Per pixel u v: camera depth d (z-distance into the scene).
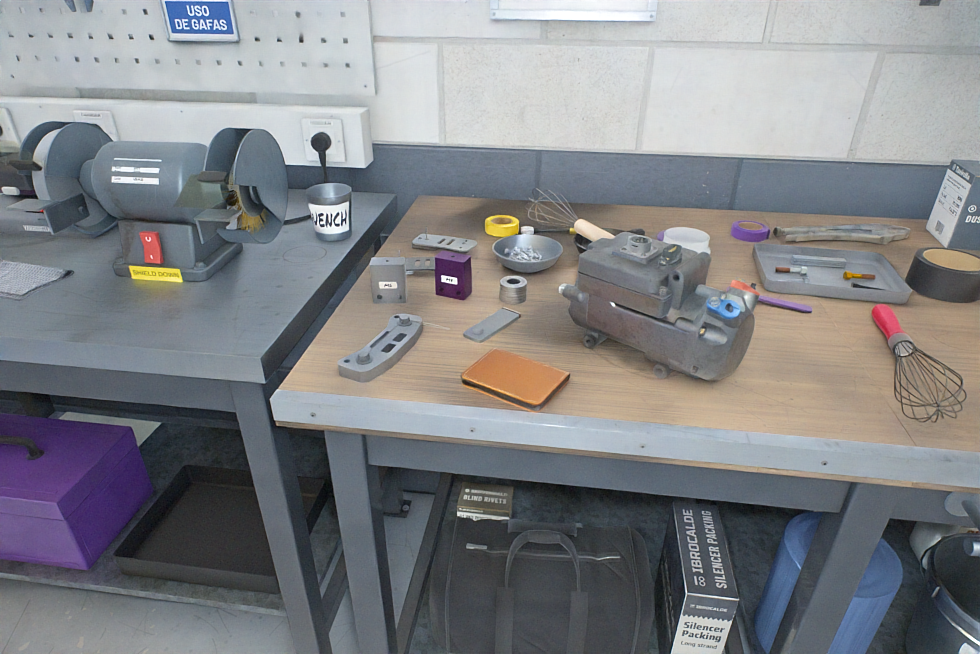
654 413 0.704
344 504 0.864
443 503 1.532
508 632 1.120
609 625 1.103
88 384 0.944
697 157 1.258
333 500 1.516
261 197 0.960
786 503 0.765
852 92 1.158
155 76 1.309
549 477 0.799
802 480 0.745
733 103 1.197
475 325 0.845
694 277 0.713
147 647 1.424
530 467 0.795
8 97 1.377
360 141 1.273
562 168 1.305
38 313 0.901
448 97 1.266
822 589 0.816
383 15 1.206
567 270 1.028
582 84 1.218
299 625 1.163
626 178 1.296
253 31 1.236
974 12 1.071
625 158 1.277
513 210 1.273
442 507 1.521
